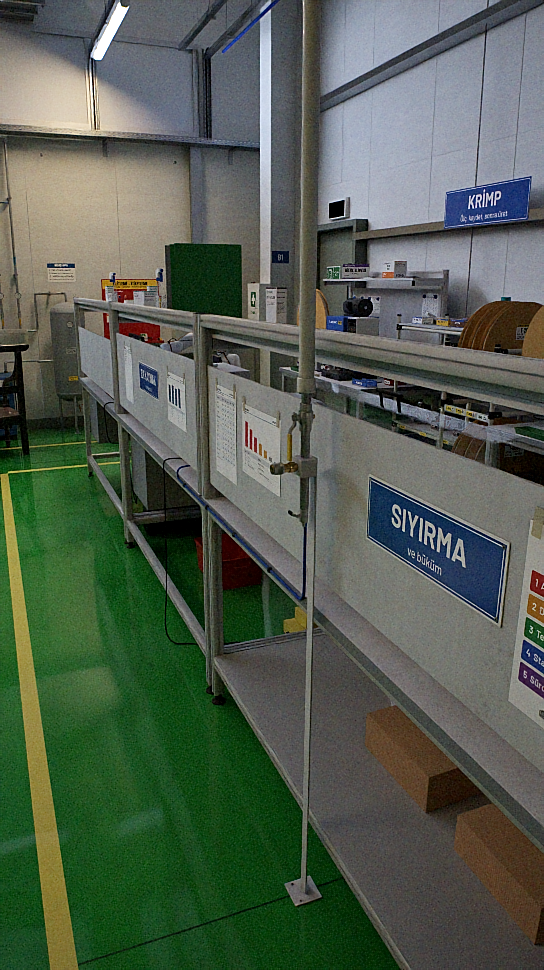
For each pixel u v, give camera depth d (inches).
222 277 112.04
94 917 70.59
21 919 70.19
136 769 92.95
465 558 44.07
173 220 310.55
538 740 39.43
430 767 73.63
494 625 42.17
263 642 111.70
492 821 66.50
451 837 70.14
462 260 205.23
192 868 76.90
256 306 295.02
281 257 297.10
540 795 40.87
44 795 87.90
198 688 111.95
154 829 82.53
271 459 74.11
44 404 311.13
